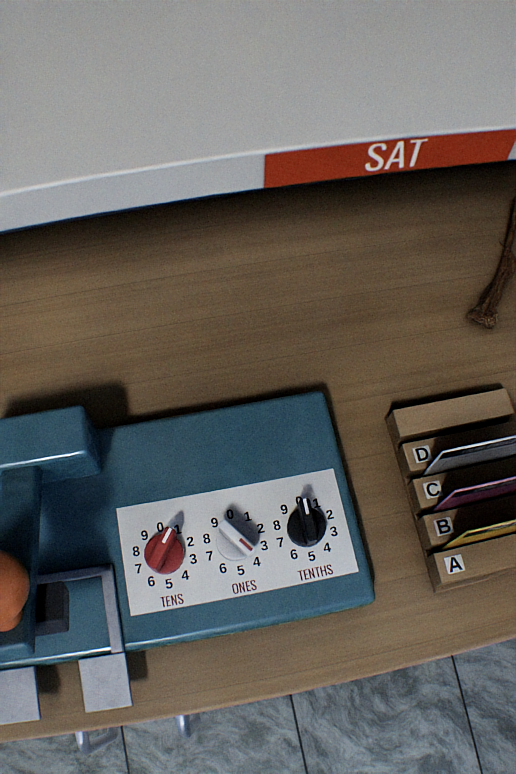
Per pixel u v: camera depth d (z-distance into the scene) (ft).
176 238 1.787
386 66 0.555
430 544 1.372
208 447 1.433
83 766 3.729
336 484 1.401
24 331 1.658
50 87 0.538
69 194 0.504
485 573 1.359
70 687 1.302
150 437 1.440
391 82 0.545
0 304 1.691
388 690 3.963
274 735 3.841
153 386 1.599
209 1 0.592
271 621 1.284
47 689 1.299
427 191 1.878
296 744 3.819
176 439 1.439
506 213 1.853
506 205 1.866
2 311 1.682
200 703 1.297
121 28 0.573
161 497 1.383
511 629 1.366
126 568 1.317
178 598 1.294
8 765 3.709
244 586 1.307
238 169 0.519
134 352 1.637
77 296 1.704
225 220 1.816
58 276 1.730
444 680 3.988
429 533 1.379
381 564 1.427
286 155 0.513
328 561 1.331
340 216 1.830
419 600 1.394
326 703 3.927
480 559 1.355
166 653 1.339
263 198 1.852
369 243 1.792
